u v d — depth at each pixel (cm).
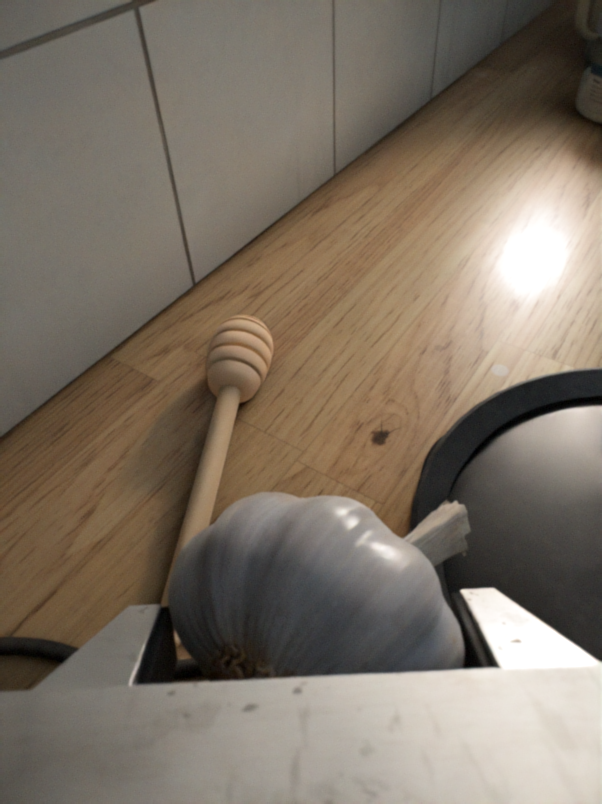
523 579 20.3
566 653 10.4
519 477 23.1
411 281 34.5
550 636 10.9
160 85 27.5
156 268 31.9
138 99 26.8
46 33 22.4
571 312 31.9
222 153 32.6
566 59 56.5
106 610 22.0
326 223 39.2
